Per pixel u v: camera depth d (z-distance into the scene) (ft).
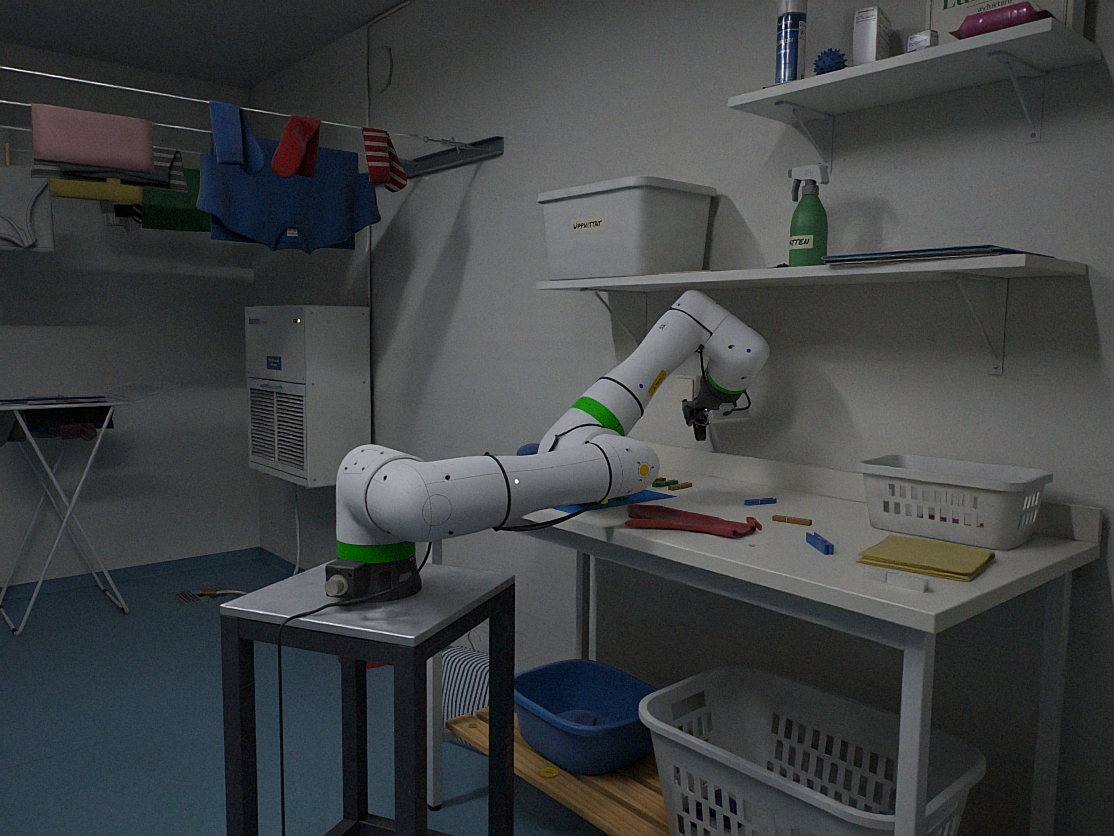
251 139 7.550
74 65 12.382
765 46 6.412
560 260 7.004
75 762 7.806
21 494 12.404
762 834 4.886
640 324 7.544
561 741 6.357
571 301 8.245
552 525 5.036
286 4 10.325
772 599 4.366
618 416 5.558
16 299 12.162
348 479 4.648
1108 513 4.851
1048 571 4.346
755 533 4.956
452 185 9.678
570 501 4.779
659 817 5.788
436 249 10.006
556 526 5.423
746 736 6.153
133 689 9.388
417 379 10.496
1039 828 4.983
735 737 6.159
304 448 10.794
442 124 9.762
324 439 10.848
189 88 13.420
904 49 5.601
